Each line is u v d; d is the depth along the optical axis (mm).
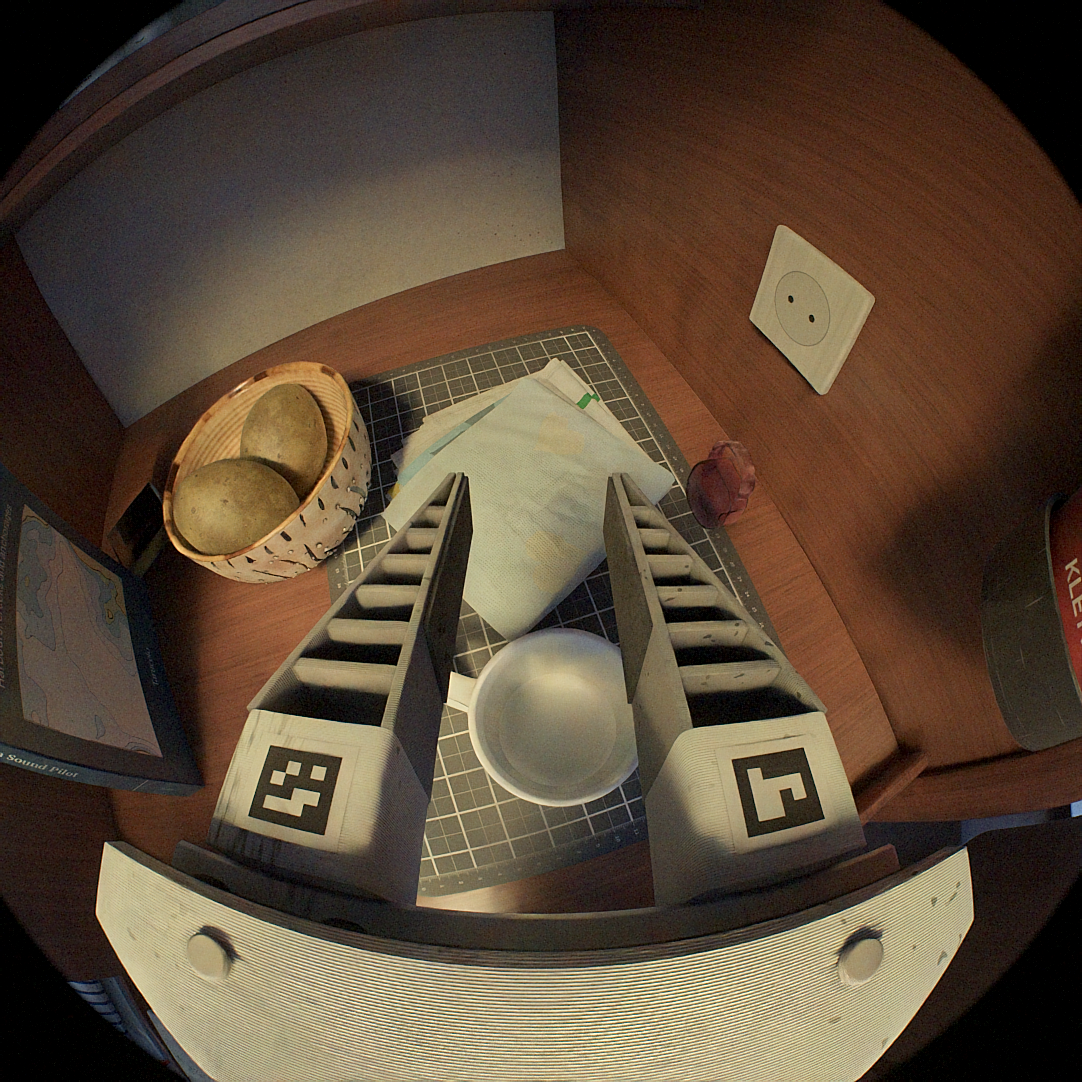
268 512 266
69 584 214
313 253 434
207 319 424
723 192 256
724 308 325
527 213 501
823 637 301
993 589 108
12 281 175
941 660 210
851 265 190
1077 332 67
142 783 196
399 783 56
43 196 119
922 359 172
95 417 378
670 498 356
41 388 265
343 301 500
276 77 229
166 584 338
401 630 71
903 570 235
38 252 198
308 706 68
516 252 542
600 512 331
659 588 80
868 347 208
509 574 316
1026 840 460
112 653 235
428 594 79
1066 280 60
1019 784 123
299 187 358
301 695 66
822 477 293
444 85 318
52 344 278
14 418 221
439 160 402
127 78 61
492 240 516
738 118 195
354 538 349
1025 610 87
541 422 372
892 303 176
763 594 320
